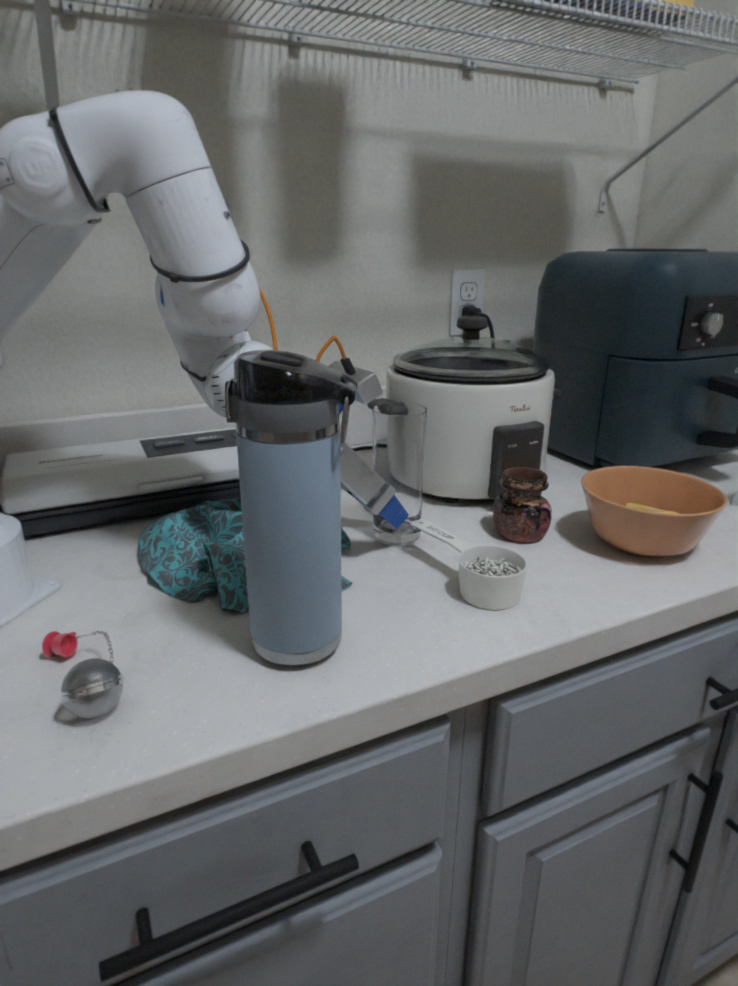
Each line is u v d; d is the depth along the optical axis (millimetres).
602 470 777
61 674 516
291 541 473
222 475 818
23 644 555
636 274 857
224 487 829
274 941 532
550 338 1012
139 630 576
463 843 636
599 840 714
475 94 1015
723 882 922
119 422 924
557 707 593
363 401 631
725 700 662
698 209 1122
